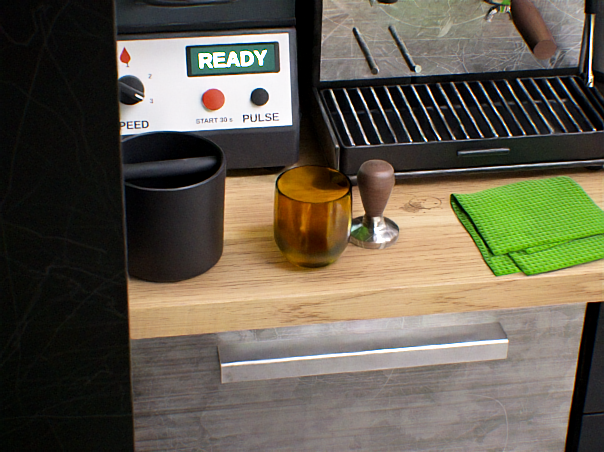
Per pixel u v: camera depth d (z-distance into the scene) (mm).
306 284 1484
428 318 1563
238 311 1465
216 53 1598
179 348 1526
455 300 1506
